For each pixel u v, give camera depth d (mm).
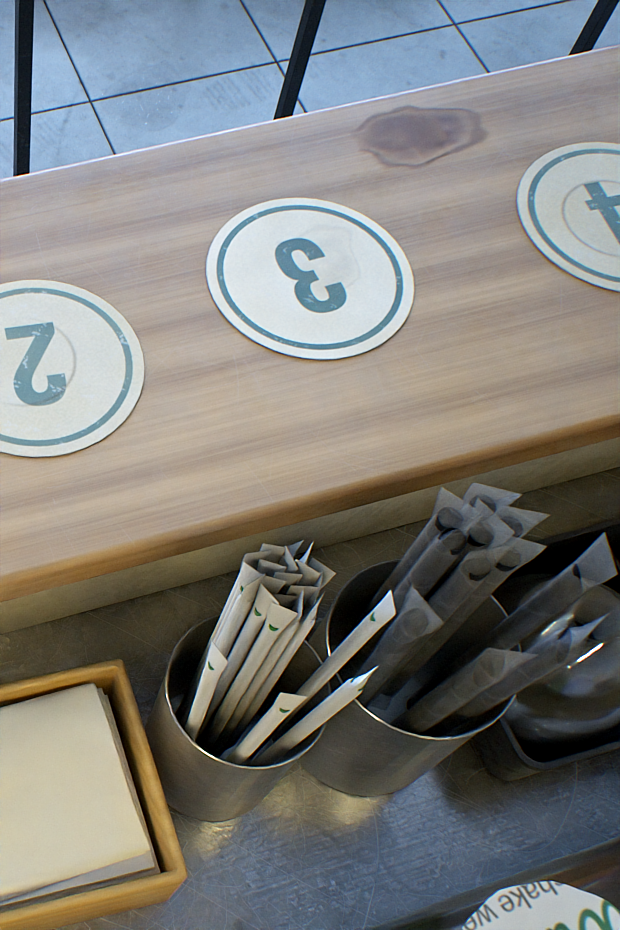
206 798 601
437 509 724
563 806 648
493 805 648
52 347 576
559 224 613
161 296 592
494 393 563
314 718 508
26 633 698
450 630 546
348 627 666
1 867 582
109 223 616
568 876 617
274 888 627
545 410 558
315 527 690
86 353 574
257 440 551
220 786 576
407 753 571
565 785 653
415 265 601
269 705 647
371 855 635
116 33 2268
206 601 708
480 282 596
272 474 542
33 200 624
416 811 647
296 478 541
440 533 485
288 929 617
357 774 618
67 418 556
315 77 2208
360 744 583
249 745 518
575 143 642
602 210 618
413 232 612
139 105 2174
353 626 617
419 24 2278
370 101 658
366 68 2219
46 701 606
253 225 614
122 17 2290
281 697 449
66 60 2233
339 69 2218
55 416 557
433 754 573
